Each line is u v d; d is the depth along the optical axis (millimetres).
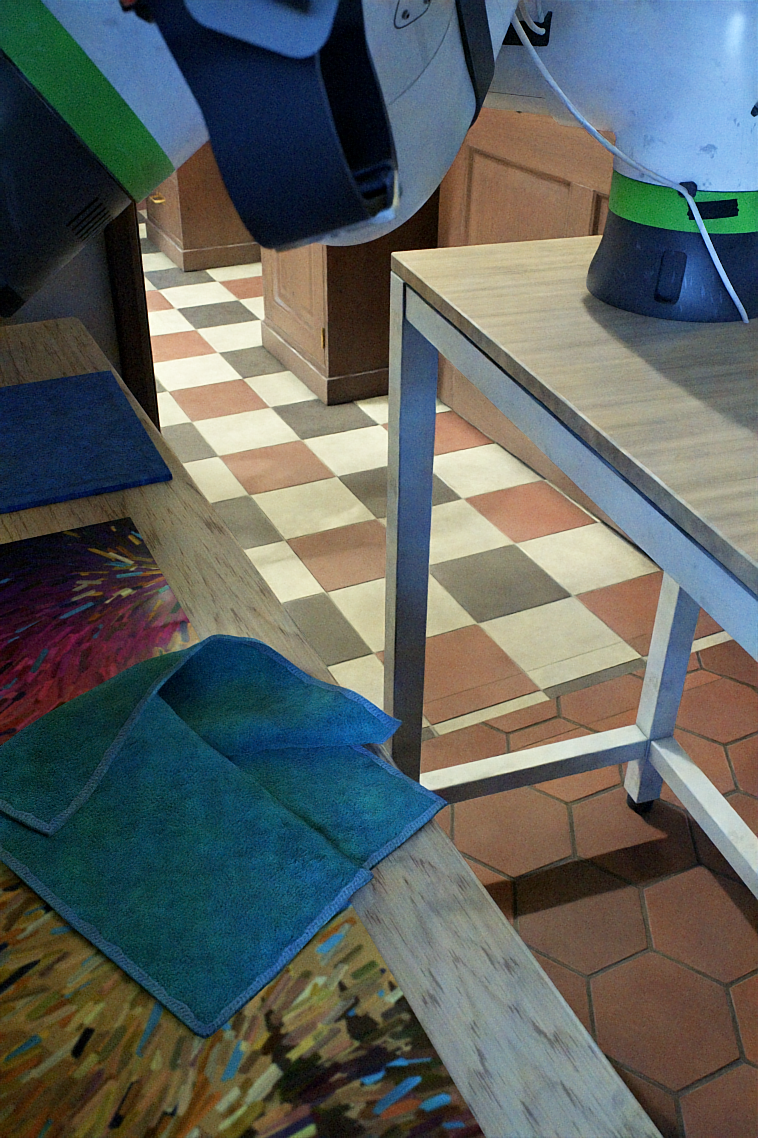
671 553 588
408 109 353
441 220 2395
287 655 514
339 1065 332
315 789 433
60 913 378
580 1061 336
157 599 550
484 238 2268
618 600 1890
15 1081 326
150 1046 337
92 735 441
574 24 756
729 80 721
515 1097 325
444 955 369
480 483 2259
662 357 742
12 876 394
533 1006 353
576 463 679
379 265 2468
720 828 1246
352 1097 323
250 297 3275
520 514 2148
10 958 364
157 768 425
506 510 2161
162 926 374
